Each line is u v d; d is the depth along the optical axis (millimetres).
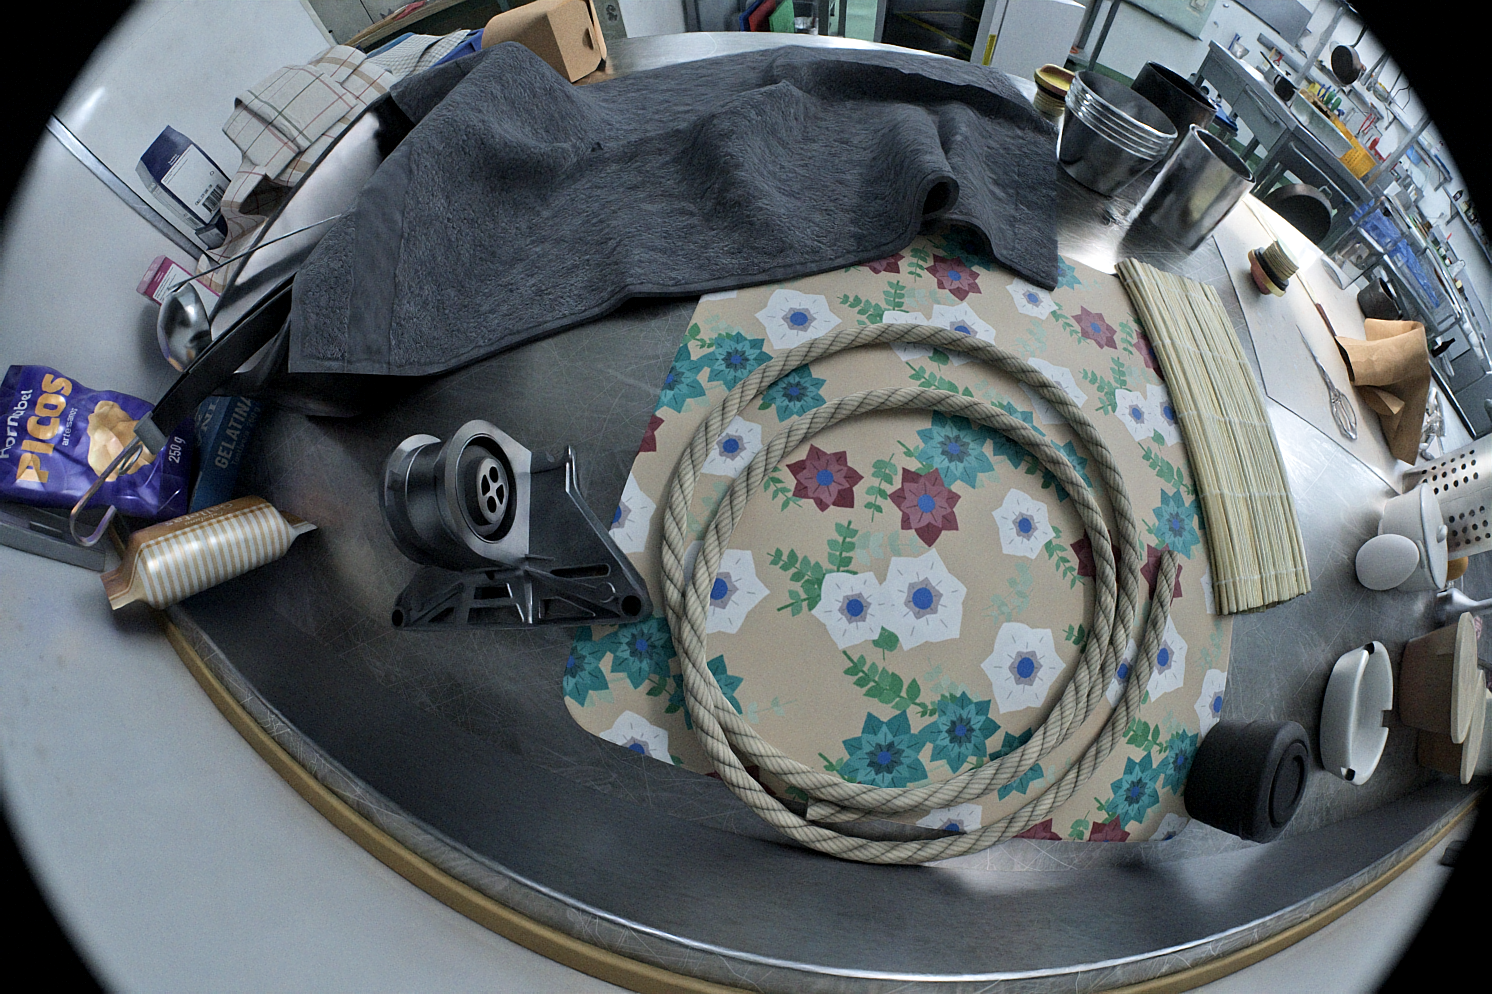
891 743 178
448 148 192
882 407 209
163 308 119
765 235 236
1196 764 147
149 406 171
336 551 224
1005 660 182
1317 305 215
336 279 160
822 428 213
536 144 233
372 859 97
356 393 219
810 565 200
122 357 149
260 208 234
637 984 86
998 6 611
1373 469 173
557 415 231
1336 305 219
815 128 276
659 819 171
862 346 225
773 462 204
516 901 98
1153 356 214
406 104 228
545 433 229
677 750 184
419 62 293
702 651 177
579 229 262
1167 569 175
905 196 225
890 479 207
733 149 240
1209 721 159
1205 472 185
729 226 245
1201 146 163
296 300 145
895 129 244
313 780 107
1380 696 111
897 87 276
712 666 192
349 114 230
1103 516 193
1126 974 72
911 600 193
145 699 79
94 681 58
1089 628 181
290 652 173
